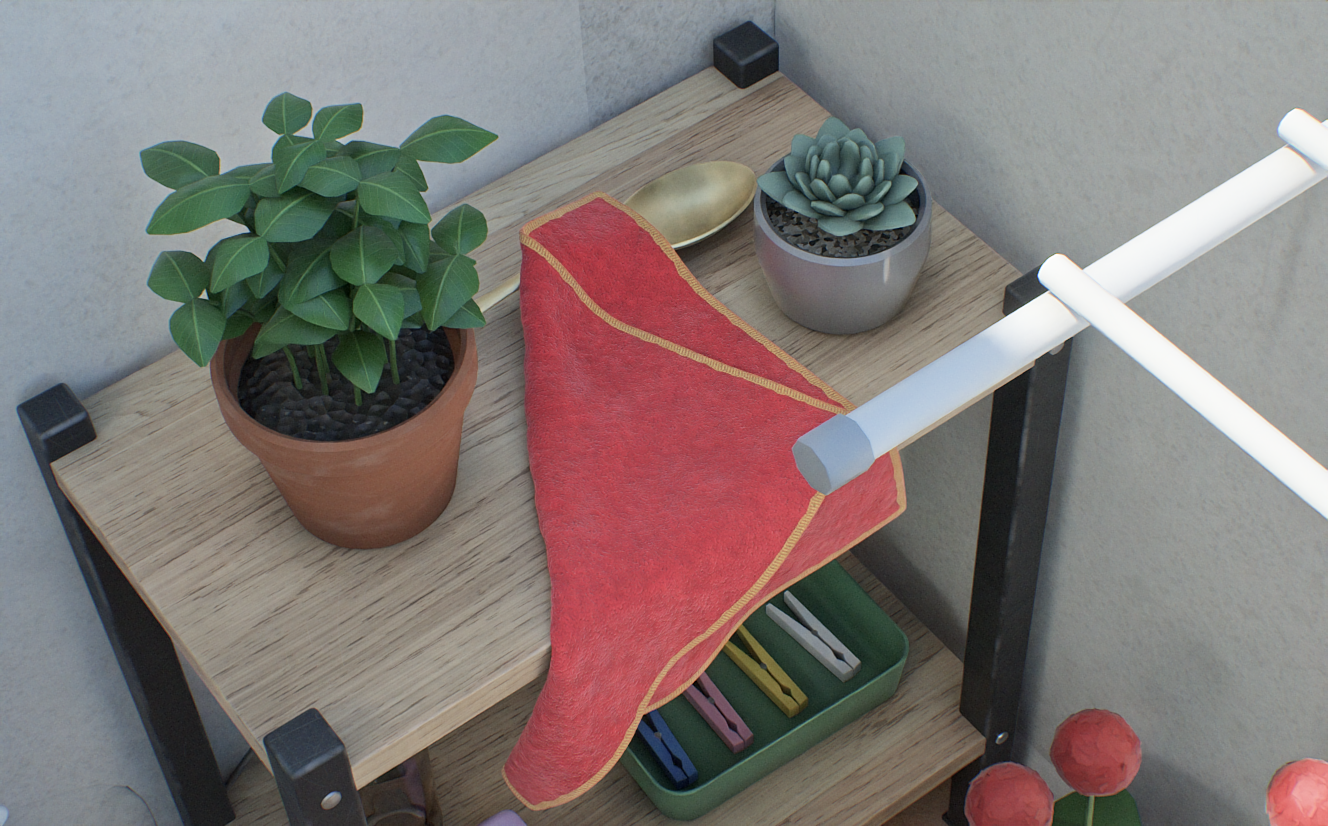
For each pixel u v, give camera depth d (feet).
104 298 3.764
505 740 4.814
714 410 3.724
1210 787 4.443
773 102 4.206
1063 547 4.453
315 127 3.163
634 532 3.566
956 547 4.840
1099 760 3.753
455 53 3.905
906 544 5.037
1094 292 1.871
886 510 3.800
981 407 4.446
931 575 5.010
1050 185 3.863
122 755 4.577
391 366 3.418
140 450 3.744
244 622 3.516
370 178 3.097
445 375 3.462
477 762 4.783
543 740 3.572
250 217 3.242
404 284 3.202
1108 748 3.755
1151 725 4.516
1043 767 5.024
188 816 4.624
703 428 3.701
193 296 3.174
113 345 3.844
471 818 4.699
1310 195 3.317
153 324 3.871
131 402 3.811
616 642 3.520
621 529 3.569
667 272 3.894
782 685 4.821
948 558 4.898
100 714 4.450
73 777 4.524
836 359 3.803
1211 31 3.318
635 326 3.858
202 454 3.733
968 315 3.852
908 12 3.961
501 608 3.512
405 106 3.911
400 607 3.521
